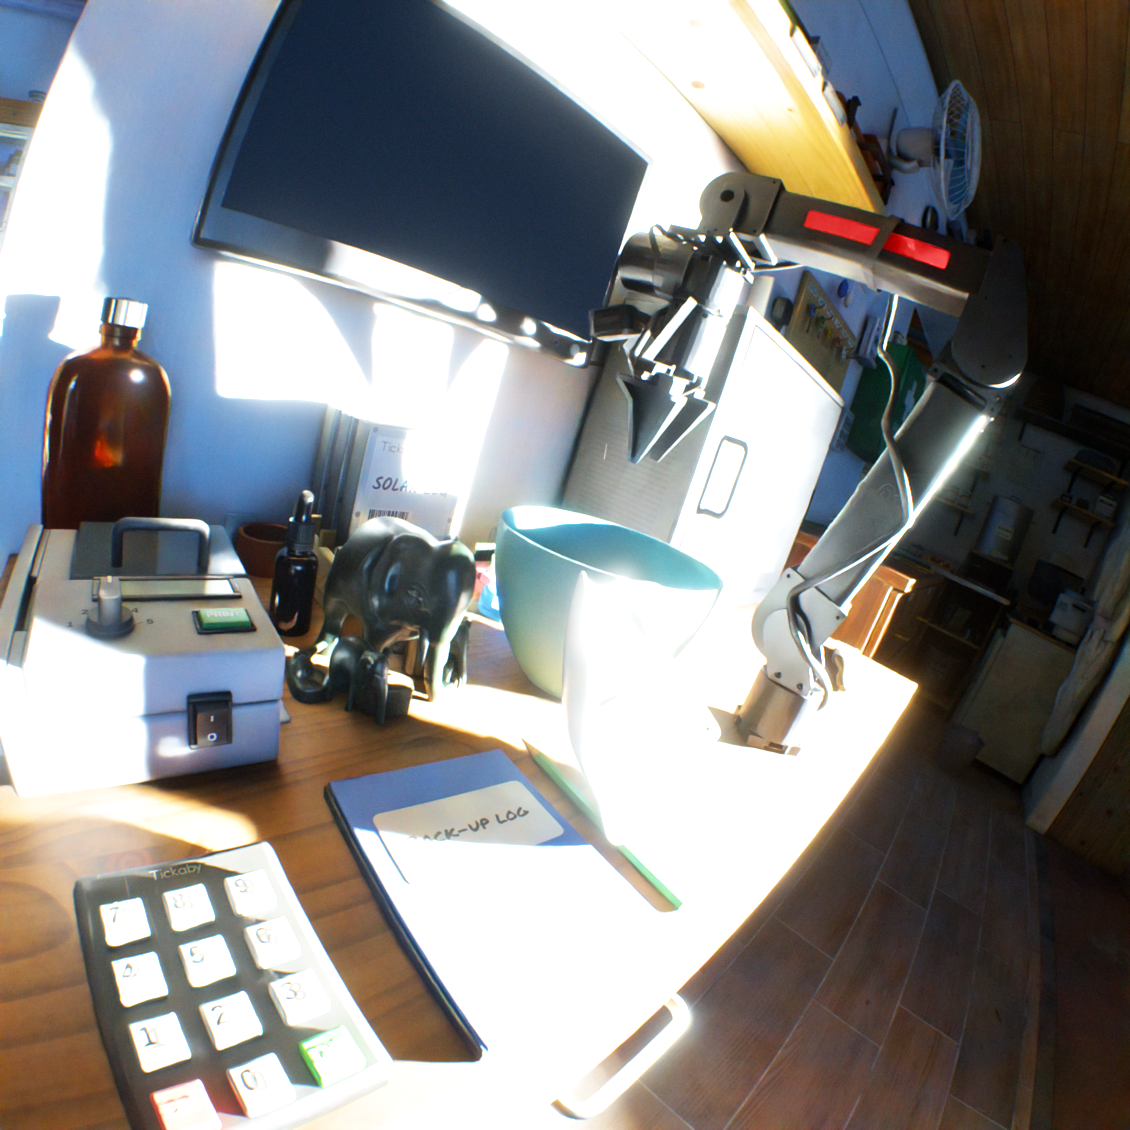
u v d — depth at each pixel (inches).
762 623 16.46
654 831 11.63
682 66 19.57
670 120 22.61
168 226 11.93
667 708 13.54
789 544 34.68
